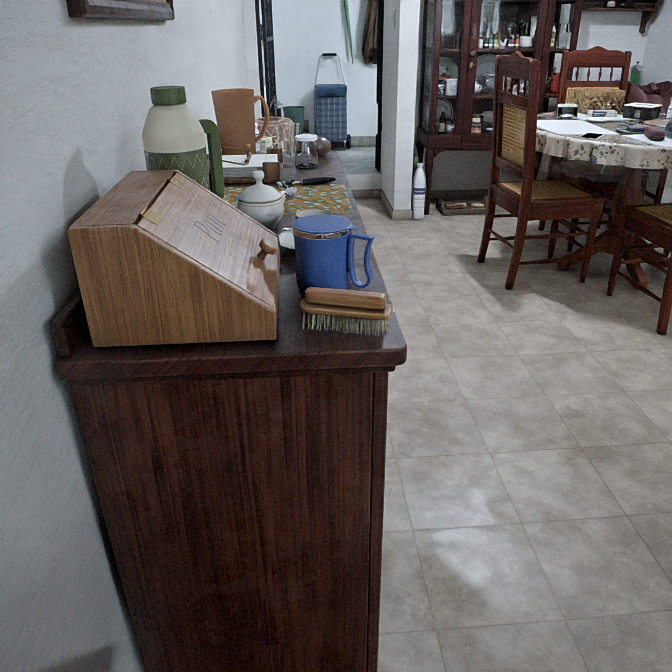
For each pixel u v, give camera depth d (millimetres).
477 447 1921
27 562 658
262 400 780
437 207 4337
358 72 6208
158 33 1417
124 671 970
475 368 2357
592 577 1461
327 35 6024
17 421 652
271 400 781
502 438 1960
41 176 738
